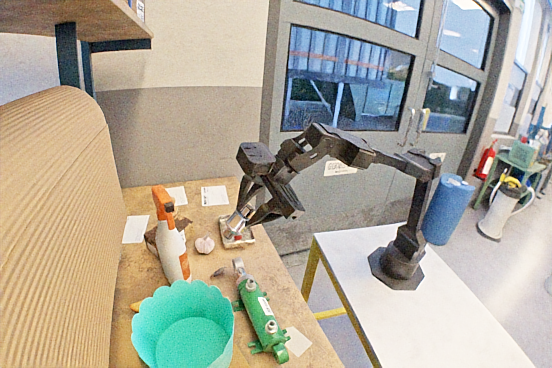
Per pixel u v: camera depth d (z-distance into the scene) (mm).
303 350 453
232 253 695
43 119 183
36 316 110
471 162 2344
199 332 460
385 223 2310
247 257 687
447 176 2040
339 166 1677
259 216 414
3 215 102
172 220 464
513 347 464
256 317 462
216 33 882
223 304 442
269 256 700
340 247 861
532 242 2204
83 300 190
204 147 1099
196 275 605
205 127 1057
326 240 891
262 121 1158
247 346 451
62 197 186
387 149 1807
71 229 196
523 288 1574
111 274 290
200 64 918
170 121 979
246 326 494
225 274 622
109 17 301
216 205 908
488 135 2270
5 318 80
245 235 769
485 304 1473
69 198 201
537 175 2681
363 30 1252
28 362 85
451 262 1918
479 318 575
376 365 500
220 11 843
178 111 973
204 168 1149
